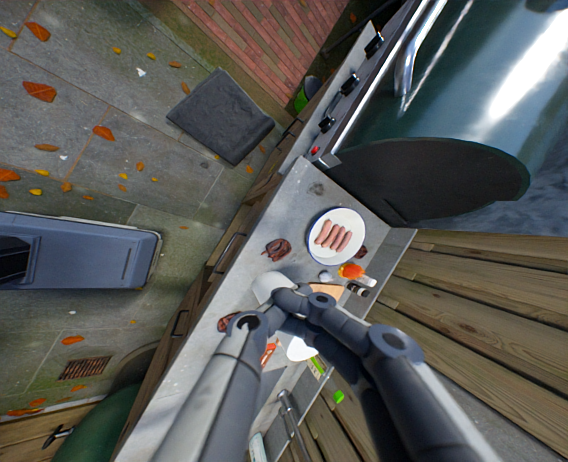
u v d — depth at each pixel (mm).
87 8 634
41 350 873
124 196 852
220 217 1128
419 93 250
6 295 754
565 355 316
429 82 247
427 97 241
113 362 1070
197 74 849
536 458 284
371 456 454
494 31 225
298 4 976
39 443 846
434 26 279
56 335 885
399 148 264
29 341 839
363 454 487
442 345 448
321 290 537
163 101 817
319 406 623
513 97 211
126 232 747
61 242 628
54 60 633
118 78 724
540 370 341
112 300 964
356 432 503
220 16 826
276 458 593
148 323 1104
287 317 87
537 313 375
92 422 701
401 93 263
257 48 942
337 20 1119
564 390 314
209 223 1104
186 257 1096
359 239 530
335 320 65
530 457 288
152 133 832
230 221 1172
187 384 402
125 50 710
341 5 1100
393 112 264
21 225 571
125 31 695
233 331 62
